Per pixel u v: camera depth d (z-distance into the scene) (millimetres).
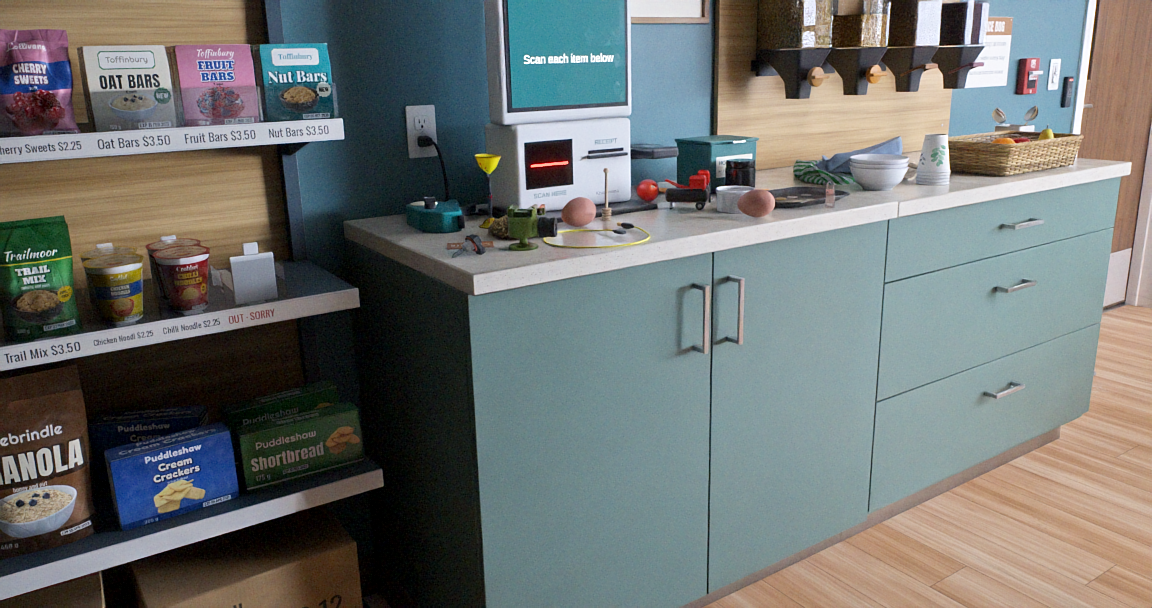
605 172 1788
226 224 1722
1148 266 4226
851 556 2218
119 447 1434
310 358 1844
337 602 1631
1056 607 1997
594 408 1617
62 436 1354
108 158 1584
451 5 1928
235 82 1378
